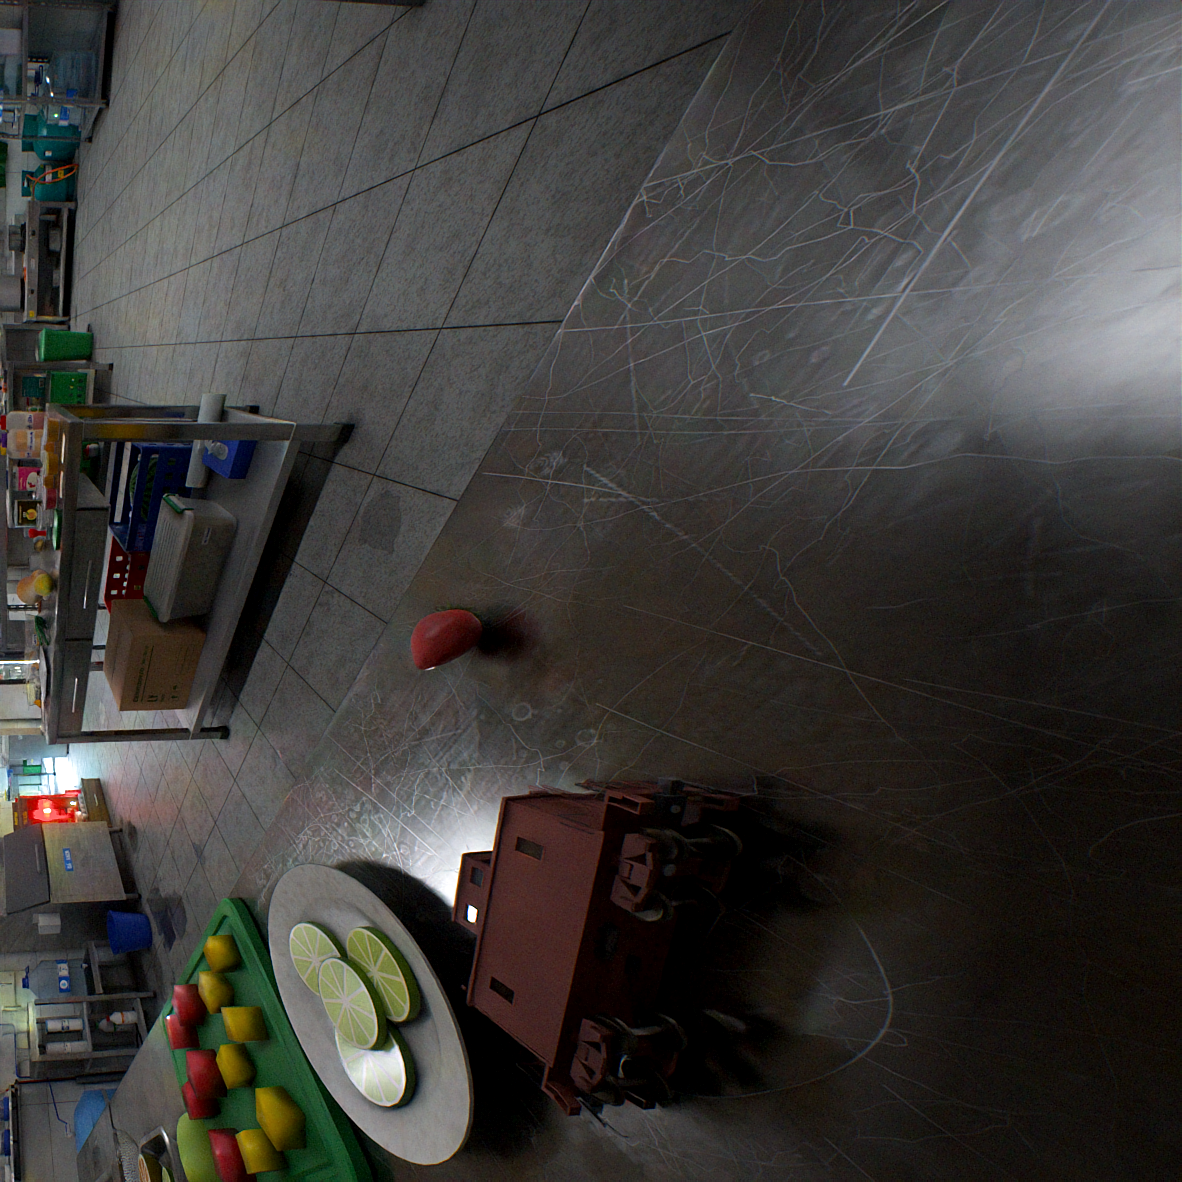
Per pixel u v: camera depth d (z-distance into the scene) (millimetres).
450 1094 202
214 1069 410
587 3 746
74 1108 2868
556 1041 147
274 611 1622
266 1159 325
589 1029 140
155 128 2612
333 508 1329
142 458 1858
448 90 972
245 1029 344
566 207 780
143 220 2848
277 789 1631
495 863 164
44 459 1428
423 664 200
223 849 2038
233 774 1934
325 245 1334
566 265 782
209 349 2046
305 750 1478
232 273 1839
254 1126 365
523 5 834
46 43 3700
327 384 1340
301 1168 307
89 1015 3189
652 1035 142
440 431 1008
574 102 766
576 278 769
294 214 1463
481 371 921
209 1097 407
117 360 3498
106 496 3939
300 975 300
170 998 541
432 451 1027
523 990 156
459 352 963
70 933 3453
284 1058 323
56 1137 2761
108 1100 2611
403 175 1081
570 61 770
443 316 995
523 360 848
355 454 1244
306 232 1411
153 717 2903
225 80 1854
